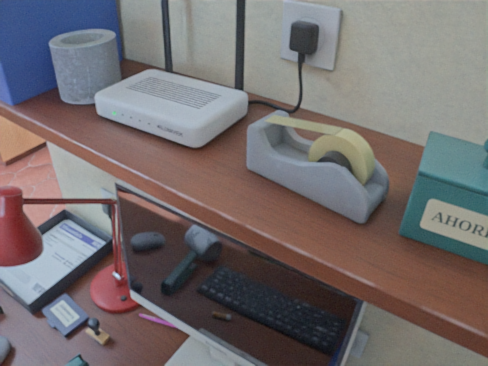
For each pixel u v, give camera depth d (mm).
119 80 617
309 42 504
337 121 560
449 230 339
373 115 537
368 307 716
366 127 552
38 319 959
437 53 450
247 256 624
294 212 394
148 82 571
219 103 515
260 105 595
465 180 316
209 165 459
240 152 484
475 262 340
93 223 1239
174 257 732
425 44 453
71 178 1180
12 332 922
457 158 344
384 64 495
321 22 506
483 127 458
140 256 797
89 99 585
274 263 598
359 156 369
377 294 322
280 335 663
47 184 2686
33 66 596
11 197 664
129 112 510
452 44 435
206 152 482
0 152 2721
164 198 434
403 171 459
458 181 315
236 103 522
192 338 923
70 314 961
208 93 541
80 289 1048
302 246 355
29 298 1000
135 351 905
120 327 958
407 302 307
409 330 684
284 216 389
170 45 597
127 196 734
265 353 708
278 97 614
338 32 503
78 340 919
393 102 512
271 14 552
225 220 390
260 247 379
